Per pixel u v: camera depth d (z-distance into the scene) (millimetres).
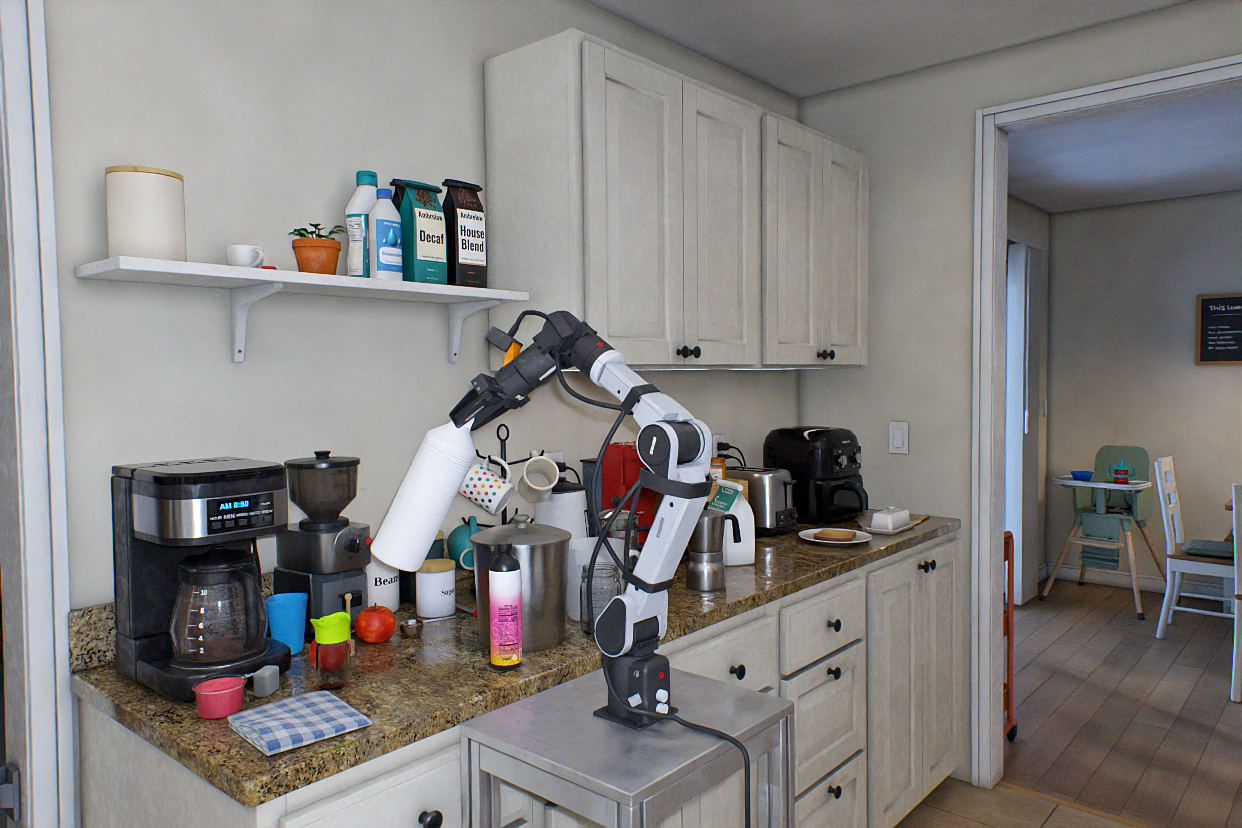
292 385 1780
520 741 1163
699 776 1119
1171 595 4508
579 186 1957
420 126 2004
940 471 2999
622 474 2249
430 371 2038
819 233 2761
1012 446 5080
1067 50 2695
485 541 1544
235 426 1694
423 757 1262
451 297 1893
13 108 1409
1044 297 5752
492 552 1533
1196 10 2480
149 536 1349
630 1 2411
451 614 1784
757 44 2735
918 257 3021
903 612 2507
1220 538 5262
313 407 1816
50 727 1466
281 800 1101
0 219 1434
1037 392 5248
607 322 2009
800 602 2078
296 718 1216
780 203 2588
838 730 2218
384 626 1601
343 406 1868
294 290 1712
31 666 1443
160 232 1457
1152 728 3427
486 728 1207
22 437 1426
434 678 1420
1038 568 5755
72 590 1492
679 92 2196
